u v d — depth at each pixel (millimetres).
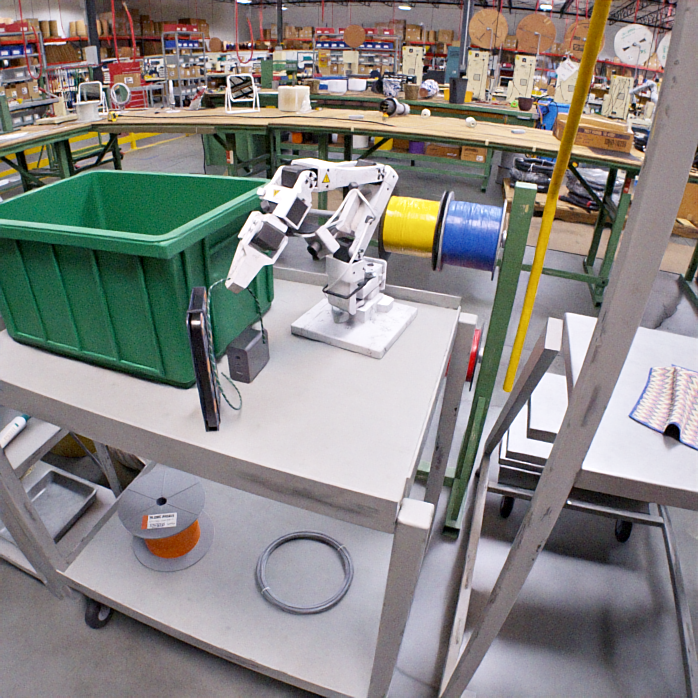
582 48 6361
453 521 1411
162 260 534
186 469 552
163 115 3312
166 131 2945
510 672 1066
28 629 1083
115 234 524
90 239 534
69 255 575
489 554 1366
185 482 1080
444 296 854
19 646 1040
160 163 5905
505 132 2795
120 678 1013
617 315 348
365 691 824
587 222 4204
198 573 1025
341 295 724
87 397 619
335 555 1085
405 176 5404
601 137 2534
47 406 591
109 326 610
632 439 464
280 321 805
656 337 644
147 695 987
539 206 4248
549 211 1024
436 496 1080
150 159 6157
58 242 553
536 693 1018
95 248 539
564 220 4253
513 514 1493
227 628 920
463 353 867
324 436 577
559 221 4226
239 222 668
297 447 559
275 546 1087
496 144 2425
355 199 700
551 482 452
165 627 903
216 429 579
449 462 1688
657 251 314
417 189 4907
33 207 717
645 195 299
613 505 1345
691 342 637
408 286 2893
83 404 606
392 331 757
